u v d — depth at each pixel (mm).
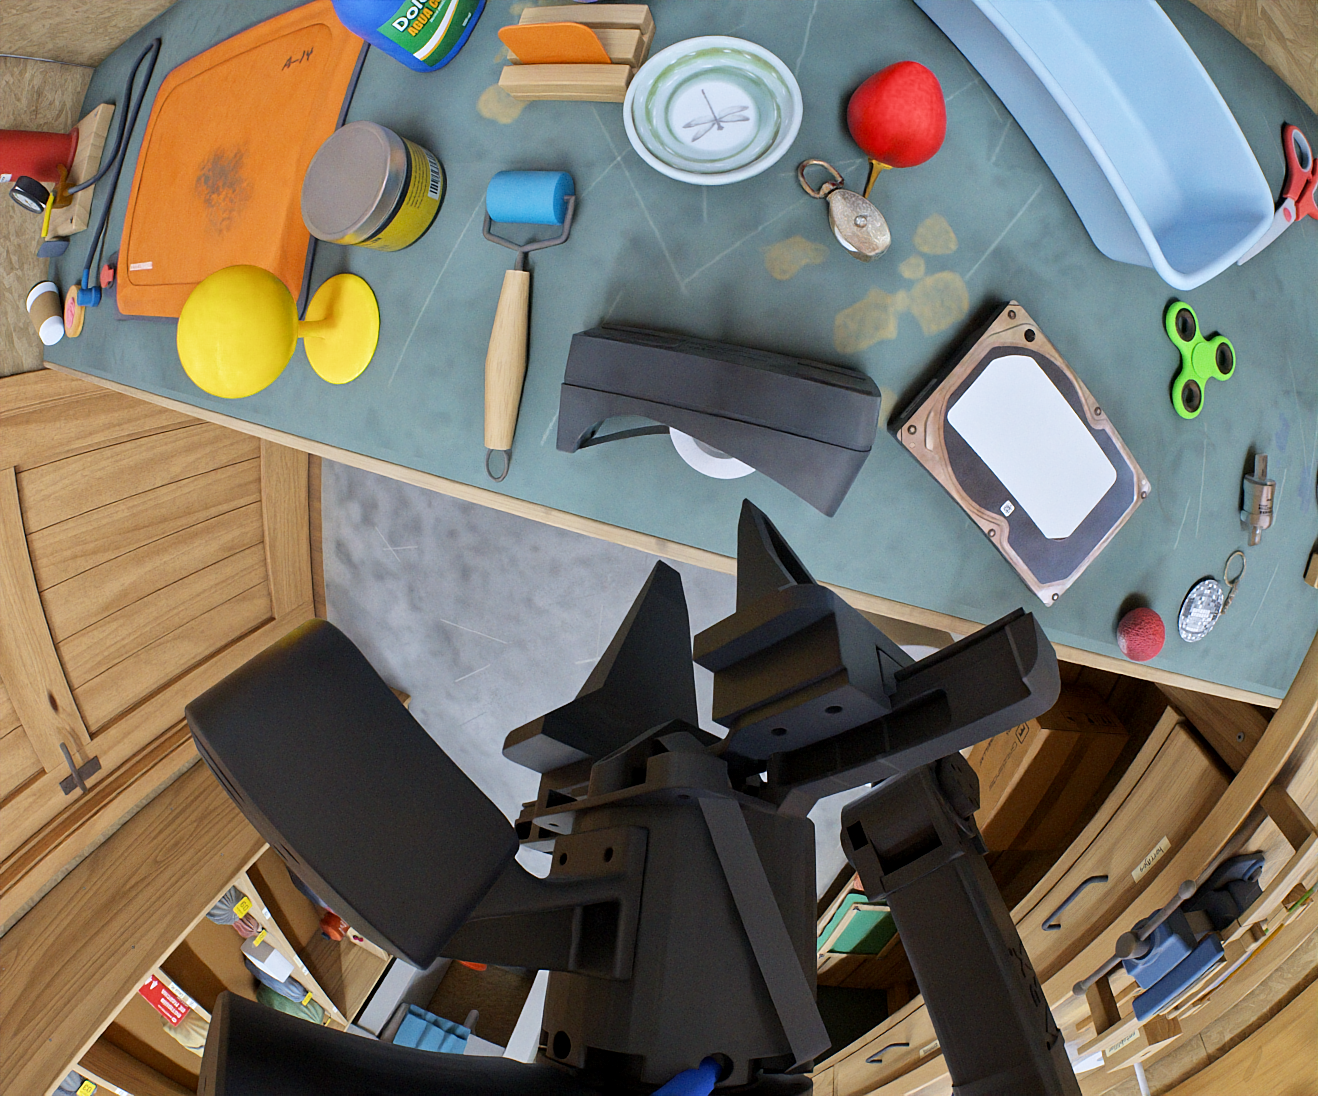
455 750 1593
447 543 1359
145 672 863
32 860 375
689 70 229
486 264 294
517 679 1445
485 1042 1397
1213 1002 322
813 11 212
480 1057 55
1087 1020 375
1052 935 465
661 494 316
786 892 84
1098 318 235
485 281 297
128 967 402
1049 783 853
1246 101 138
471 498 340
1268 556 237
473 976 2026
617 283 285
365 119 273
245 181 293
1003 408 240
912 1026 633
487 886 60
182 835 768
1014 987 151
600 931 76
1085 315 236
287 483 1305
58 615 596
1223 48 127
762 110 232
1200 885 286
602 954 72
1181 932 233
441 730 1577
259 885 1195
